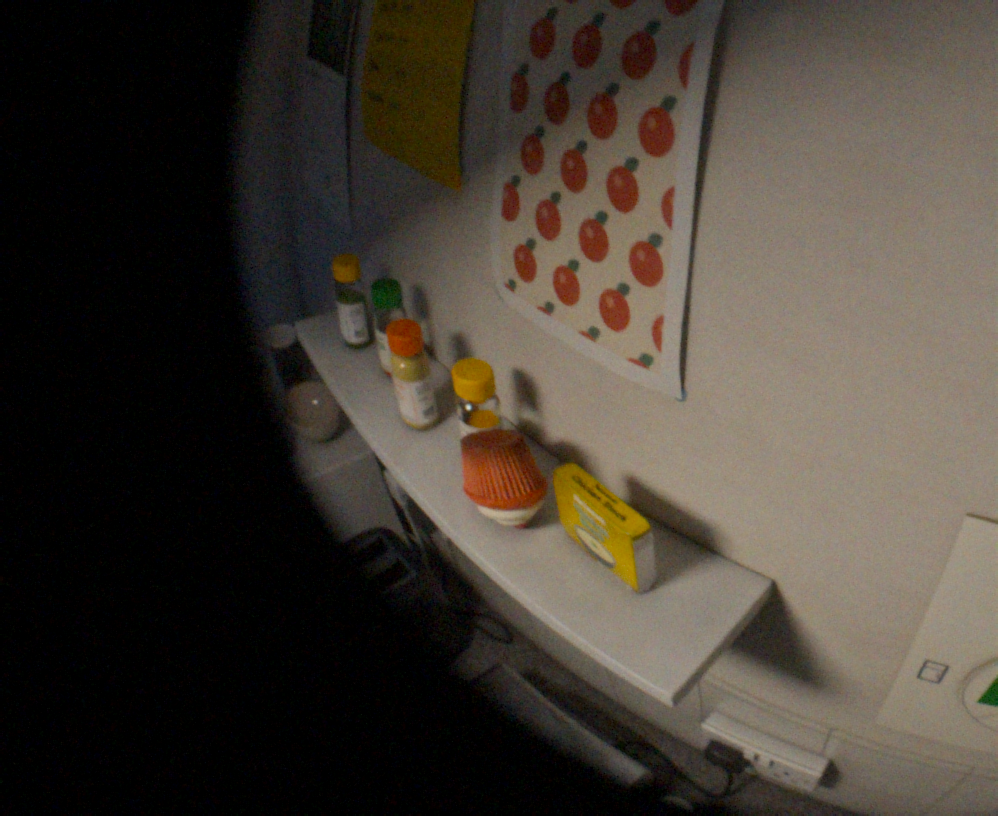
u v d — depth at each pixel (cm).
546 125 39.4
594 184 38.3
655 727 51.7
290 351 54.2
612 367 39.2
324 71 57.0
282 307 69.0
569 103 38.2
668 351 37.5
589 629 27.8
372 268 55.1
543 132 39.6
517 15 38.7
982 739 35.2
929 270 32.1
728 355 36.8
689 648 29.4
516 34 39.0
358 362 42.8
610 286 38.8
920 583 34.9
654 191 36.4
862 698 38.8
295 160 67.3
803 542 37.3
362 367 42.4
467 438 34.3
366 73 49.8
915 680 36.0
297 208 69.1
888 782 39.9
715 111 35.0
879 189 32.5
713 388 37.6
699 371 37.8
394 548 47.8
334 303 64.6
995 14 29.6
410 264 50.3
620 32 36.2
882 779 40.0
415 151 46.4
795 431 36.0
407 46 46.5
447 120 43.8
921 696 36.1
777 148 34.0
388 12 47.9
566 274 40.1
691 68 34.2
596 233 38.8
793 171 33.9
